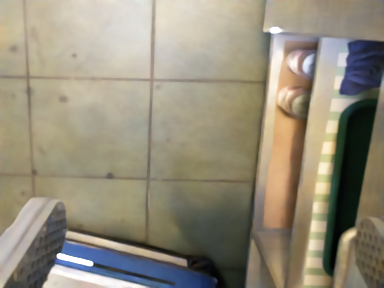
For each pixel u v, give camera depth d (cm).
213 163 119.4
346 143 72.9
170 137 117.9
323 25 60.3
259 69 111.5
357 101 69.3
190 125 116.6
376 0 45.4
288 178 106.3
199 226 125.1
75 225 127.1
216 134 117.0
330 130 73.0
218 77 112.6
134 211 124.8
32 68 114.5
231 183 120.8
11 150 121.4
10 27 111.7
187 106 115.2
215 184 121.1
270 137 103.7
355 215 76.9
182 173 120.7
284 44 97.1
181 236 126.4
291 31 75.5
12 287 12.3
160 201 123.5
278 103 98.9
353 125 72.3
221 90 113.5
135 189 122.8
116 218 125.8
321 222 77.9
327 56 69.6
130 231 126.7
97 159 120.8
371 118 71.8
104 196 123.9
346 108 69.7
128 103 115.8
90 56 112.8
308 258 80.0
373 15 45.9
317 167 75.0
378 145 43.8
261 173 106.4
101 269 104.0
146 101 115.4
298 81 99.4
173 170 120.6
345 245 41.4
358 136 72.8
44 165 122.2
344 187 75.5
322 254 79.7
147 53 111.8
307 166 75.1
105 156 120.5
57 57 113.3
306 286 81.7
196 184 121.4
